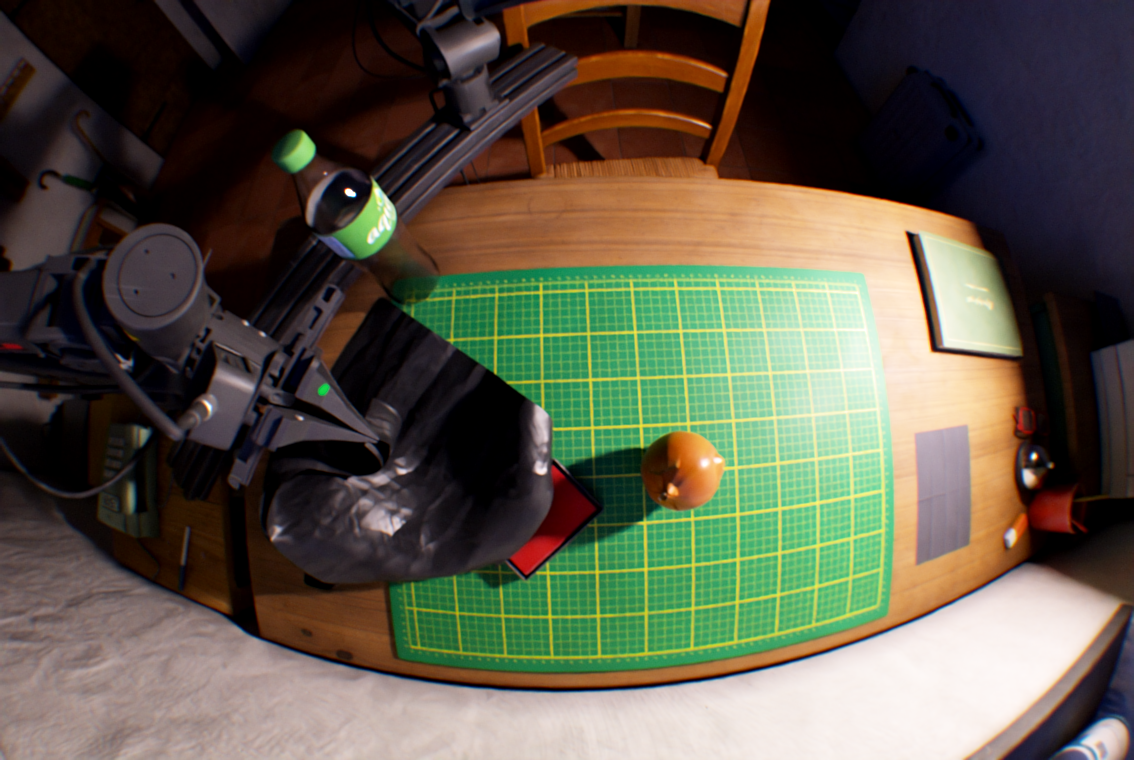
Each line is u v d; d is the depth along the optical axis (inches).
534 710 12.58
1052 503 11.71
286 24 68.74
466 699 13.10
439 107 55.63
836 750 7.35
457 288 16.92
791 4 63.08
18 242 21.26
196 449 14.30
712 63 56.66
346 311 17.03
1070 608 6.72
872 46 45.88
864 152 49.52
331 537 11.53
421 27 11.60
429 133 17.42
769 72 56.44
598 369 16.07
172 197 56.62
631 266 16.90
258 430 8.57
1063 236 21.58
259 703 9.24
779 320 16.30
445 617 14.24
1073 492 10.34
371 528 12.45
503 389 15.16
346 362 16.46
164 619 12.07
